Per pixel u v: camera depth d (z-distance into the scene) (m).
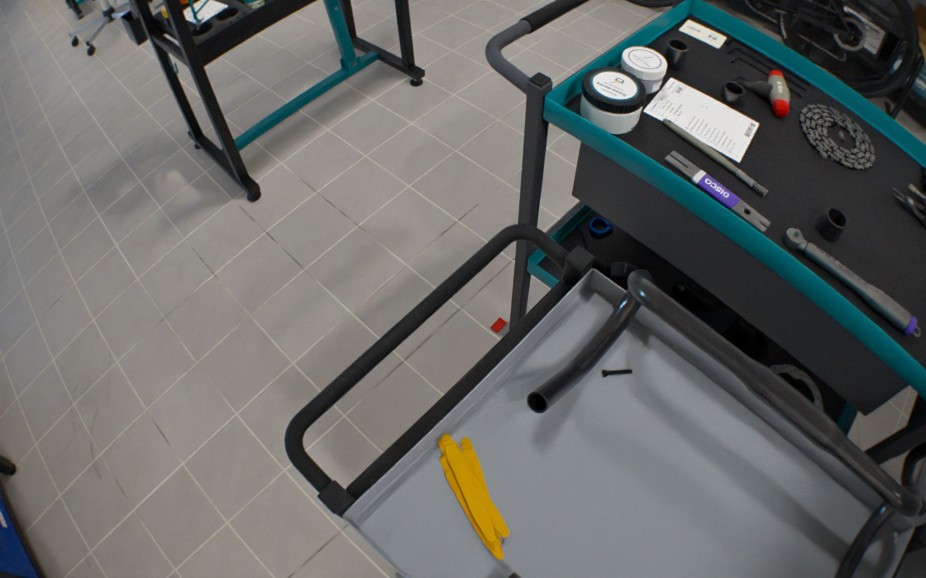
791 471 0.549
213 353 1.478
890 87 1.803
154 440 1.343
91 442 1.331
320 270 1.608
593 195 0.754
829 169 0.670
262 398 1.408
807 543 0.502
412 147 1.850
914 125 1.974
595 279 0.675
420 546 0.534
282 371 1.448
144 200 1.795
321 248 1.648
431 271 1.594
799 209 0.631
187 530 1.217
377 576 1.173
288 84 2.074
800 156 0.681
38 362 1.464
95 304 1.574
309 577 1.169
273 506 1.260
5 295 1.609
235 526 1.229
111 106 2.127
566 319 0.664
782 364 0.909
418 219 1.691
